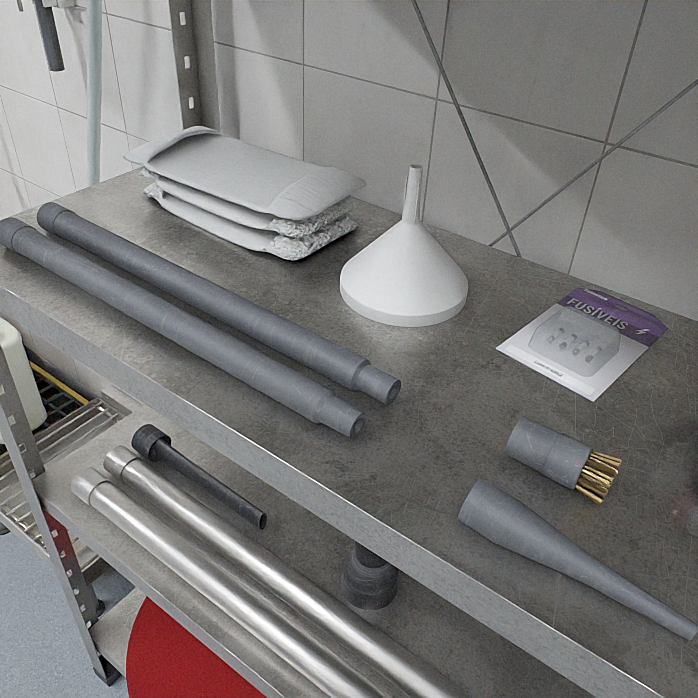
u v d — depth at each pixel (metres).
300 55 0.767
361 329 0.575
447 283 0.588
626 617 0.371
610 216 0.639
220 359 0.508
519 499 0.434
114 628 1.119
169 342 0.550
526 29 0.603
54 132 1.162
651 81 0.562
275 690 0.681
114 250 0.620
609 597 0.380
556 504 0.432
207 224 0.705
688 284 0.625
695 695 0.338
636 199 0.616
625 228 0.635
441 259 0.591
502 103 0.650
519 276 0.655
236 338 0.521
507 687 0.693
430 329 0.579
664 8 0.531
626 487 0.446
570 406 0.507
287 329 0.528
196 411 0.493
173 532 0.792
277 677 0.691
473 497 0.397
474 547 0.403
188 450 0.936
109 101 1.026
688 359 0.560
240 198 0.655
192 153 0.740
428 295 0.577
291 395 0.476
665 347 0.572
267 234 0.692
